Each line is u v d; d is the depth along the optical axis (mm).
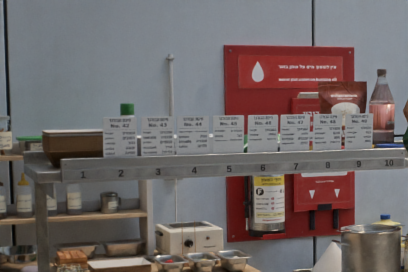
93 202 3765
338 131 2060
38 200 2019
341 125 2061
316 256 4297
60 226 3803
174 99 3947
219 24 3995
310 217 4231
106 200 3684
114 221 3893
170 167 1910
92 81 3798
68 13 3731
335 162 2063
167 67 3921
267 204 3958
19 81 3679
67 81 3757
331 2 4198
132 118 1867
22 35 3666
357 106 2282
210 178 4047
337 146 2066
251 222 3998
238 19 4027
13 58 3661
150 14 3868
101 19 3788
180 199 4001
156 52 3895
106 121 1846
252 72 4056
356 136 2081
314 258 4312
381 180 4393
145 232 3764
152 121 1885
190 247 3622
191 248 3657
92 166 1845
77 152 1909
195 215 4036
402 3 4346
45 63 3714
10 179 3721
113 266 3349
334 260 4060
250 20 4050
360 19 4266
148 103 3903
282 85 4120
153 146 1895
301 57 4143
